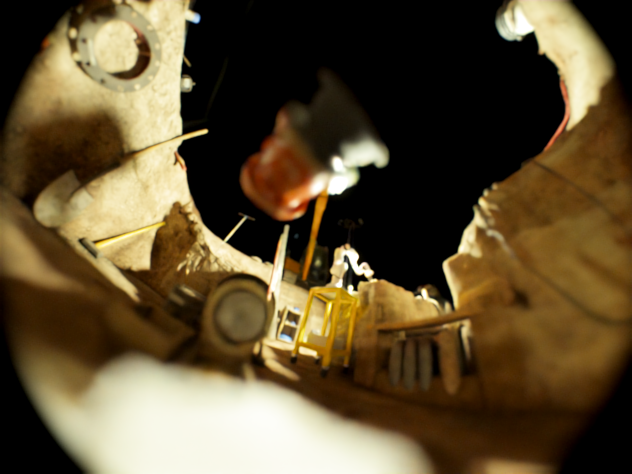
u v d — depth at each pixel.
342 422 0.206
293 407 0.254
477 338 0.277
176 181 0.924
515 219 0.295
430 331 0.744
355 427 0.183
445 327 0.673
